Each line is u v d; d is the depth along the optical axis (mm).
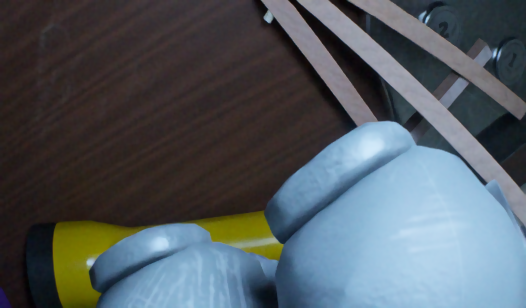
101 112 196
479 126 240
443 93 193
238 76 203
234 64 200
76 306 192
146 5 181
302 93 212
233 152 218
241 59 199
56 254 187
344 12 199
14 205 205
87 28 179
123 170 210
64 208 212
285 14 167
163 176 216
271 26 196
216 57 197
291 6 166
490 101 235
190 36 190
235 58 199
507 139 237
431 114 144
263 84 207
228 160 219
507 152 232
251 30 195
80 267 188
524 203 131
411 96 147
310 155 228
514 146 232
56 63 182
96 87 191
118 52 187
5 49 174
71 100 191
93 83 190
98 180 210
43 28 175
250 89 206
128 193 216
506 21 215
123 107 197
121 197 216
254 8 191
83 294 190
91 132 199
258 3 190
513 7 212
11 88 182
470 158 139
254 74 204
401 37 207
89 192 211
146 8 181
